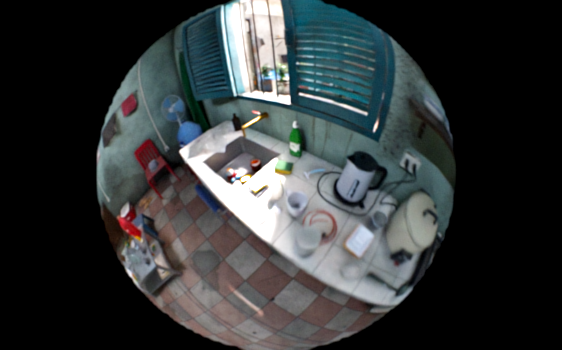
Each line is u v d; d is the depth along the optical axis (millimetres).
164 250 1180
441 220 314
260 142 991
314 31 358
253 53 1347
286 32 418
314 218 599
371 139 543
